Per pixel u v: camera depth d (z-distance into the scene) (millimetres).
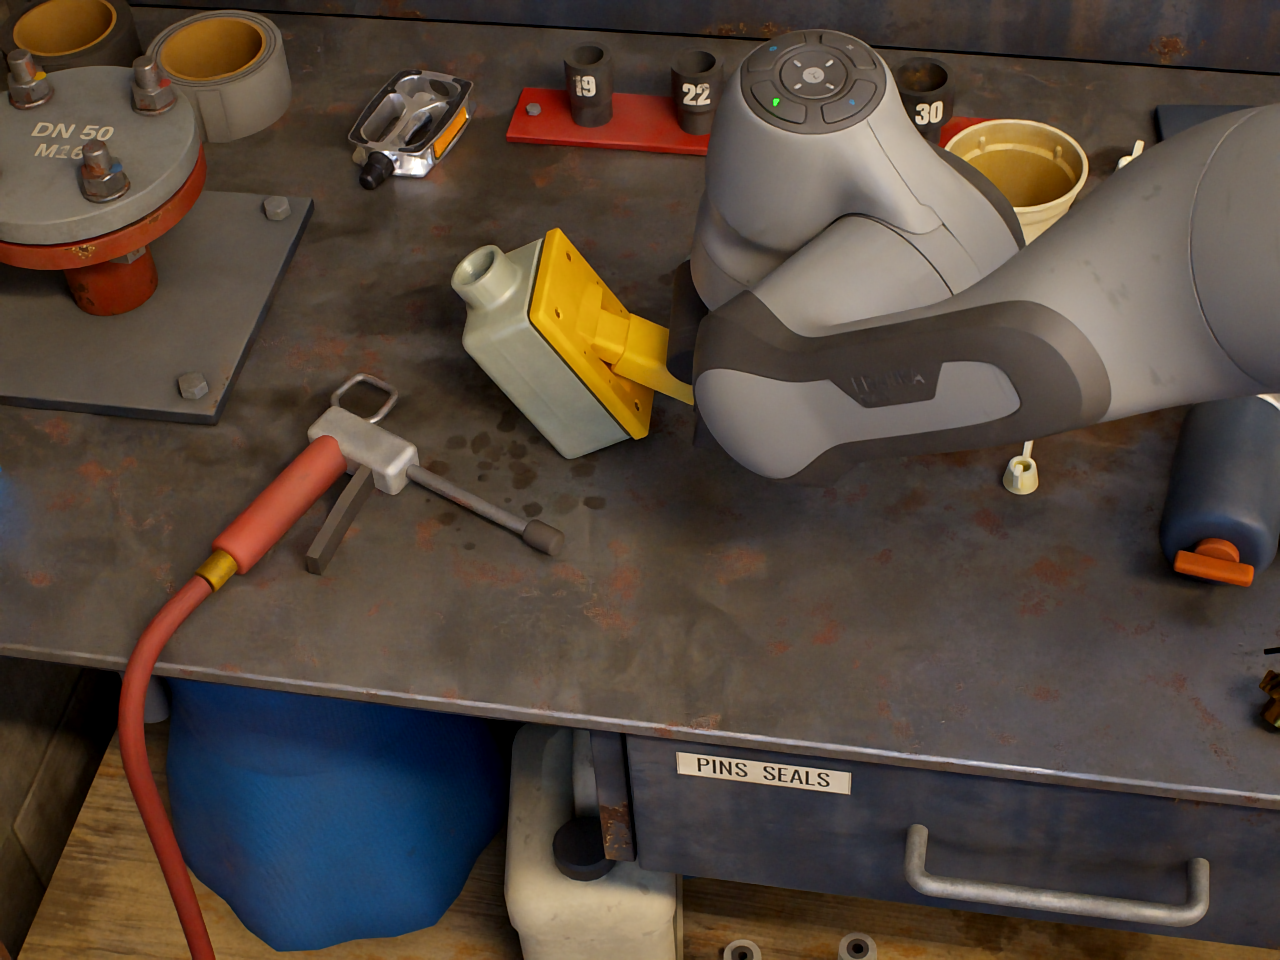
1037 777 1059
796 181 936
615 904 1469
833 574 1156
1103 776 1050
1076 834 1113
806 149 918
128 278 1317
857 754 1074
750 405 906
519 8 1544
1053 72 1473
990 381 790
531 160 1438
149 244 1382
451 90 1476
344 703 1536
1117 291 744
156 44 1487
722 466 1220
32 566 1199
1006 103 1450
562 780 1534
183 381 1272
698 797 1157
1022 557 1156
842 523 1182
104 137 1259
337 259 1376
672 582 1160
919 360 812
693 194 1400
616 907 1470
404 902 1690
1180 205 721
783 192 945
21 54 1272
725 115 946
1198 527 1097
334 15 1647
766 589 1152
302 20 1581
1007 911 1187
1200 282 713
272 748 1557
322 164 1450
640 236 1372
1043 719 1077
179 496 1231
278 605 1166
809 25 1505
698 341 937
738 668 1114
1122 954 1656
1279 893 1119
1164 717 1073
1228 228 697
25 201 1220
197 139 1269
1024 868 1149
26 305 1346
